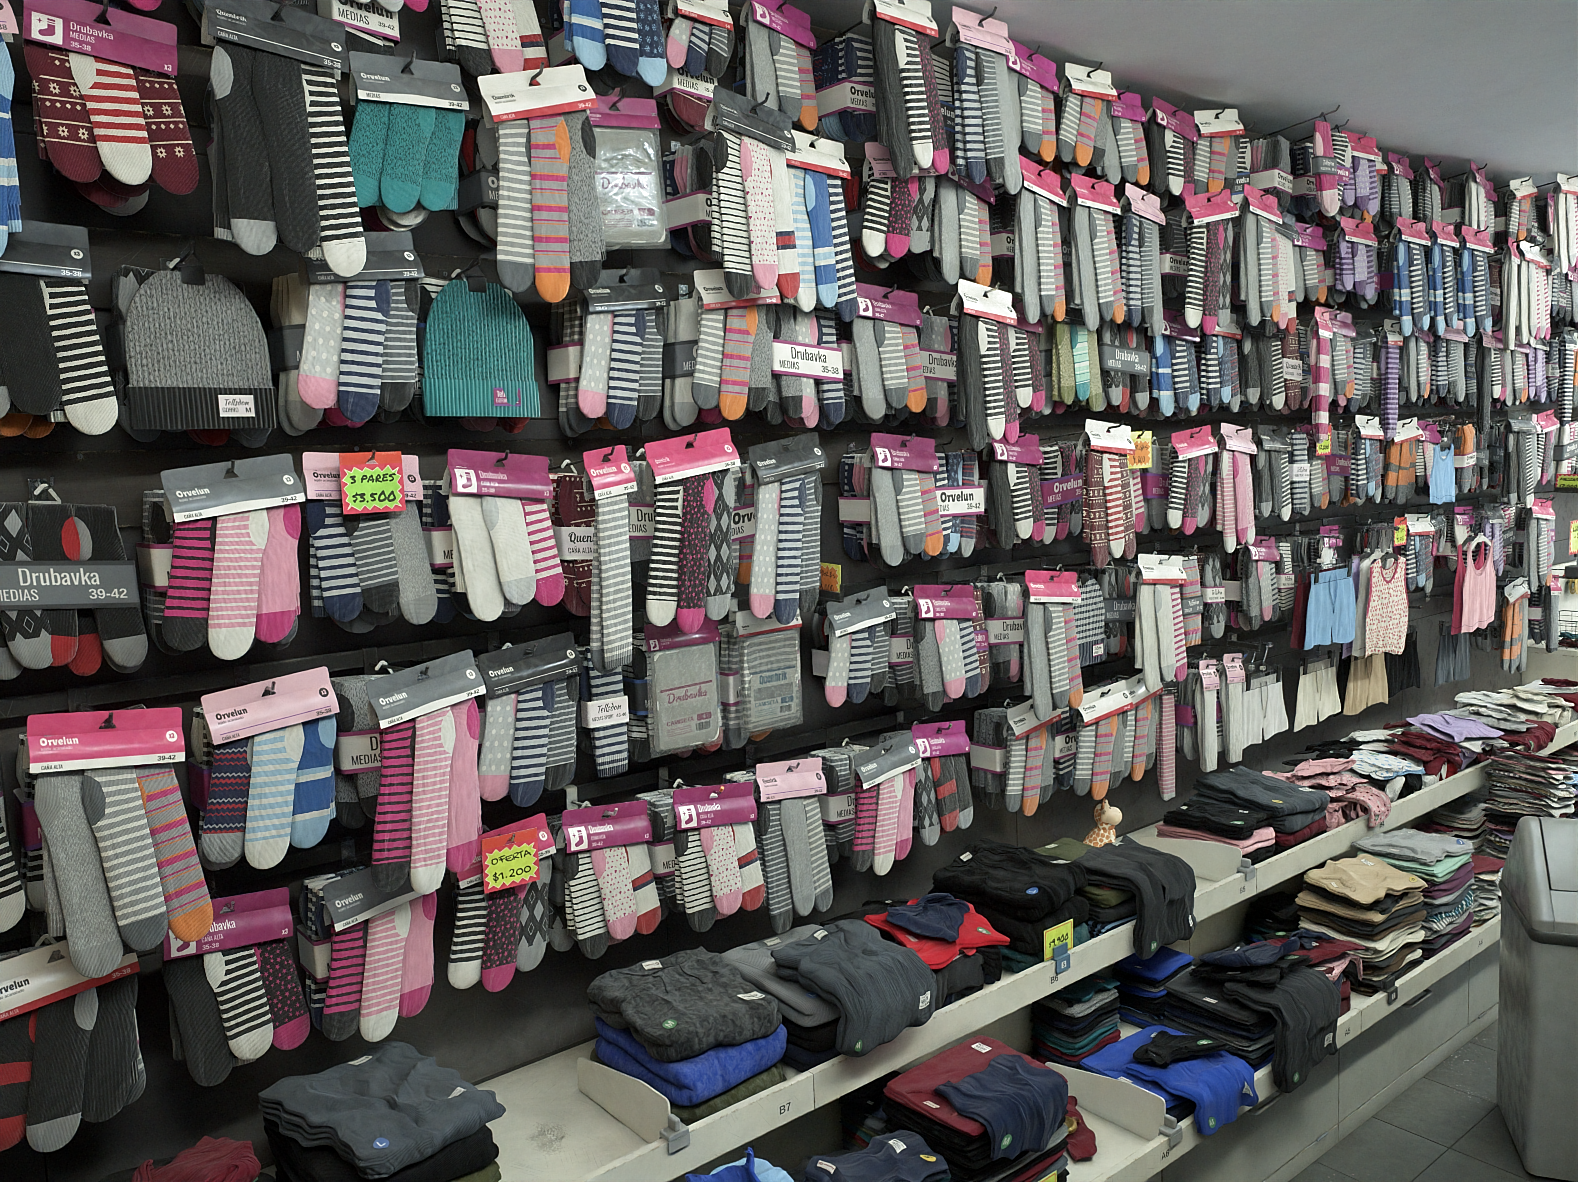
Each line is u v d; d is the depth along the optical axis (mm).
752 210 2290
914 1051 2445
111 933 1713
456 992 2342
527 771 2196
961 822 2968
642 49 2215
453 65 2012
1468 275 4277
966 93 2634
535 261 2047
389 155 1947
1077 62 3071
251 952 1935
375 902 2025
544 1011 2468
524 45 2152
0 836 1692
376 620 2092
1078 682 3079
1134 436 3287
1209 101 3489
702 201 2377
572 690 2252
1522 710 4690
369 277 1923
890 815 2726
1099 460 3078
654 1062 2196
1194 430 3452
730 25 2425
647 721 2420
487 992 2384
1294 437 3818
